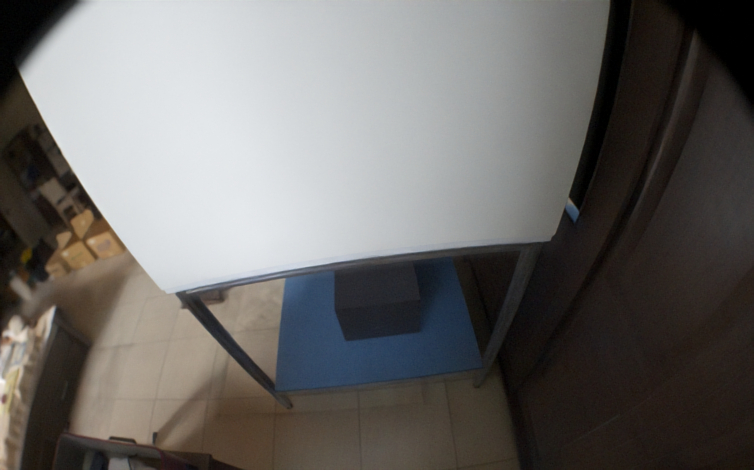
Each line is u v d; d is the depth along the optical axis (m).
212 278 0.664
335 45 0.304
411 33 0.294
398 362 1.259
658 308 0.424
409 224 0.586
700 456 0.297
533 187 0.515
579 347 0.739
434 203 0.547
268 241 0.589
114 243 2.299
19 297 2.580
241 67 0.309
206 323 0.834
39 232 3.252
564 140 0.425
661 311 0.416
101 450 0.832
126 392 1.567
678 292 0.366
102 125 0.310
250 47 0.287
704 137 0.221
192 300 0.738
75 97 0.248
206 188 0.468
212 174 0.447
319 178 0.487
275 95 0.356
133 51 0.234
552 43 0.282
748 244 0.198
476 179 0.504
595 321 0.651
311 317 1.426
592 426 0.680
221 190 0.477
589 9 0.216
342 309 1.149
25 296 2.430
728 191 0.212
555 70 0.319
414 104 0.388
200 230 0.541
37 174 2.705
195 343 1.709
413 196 0.532
